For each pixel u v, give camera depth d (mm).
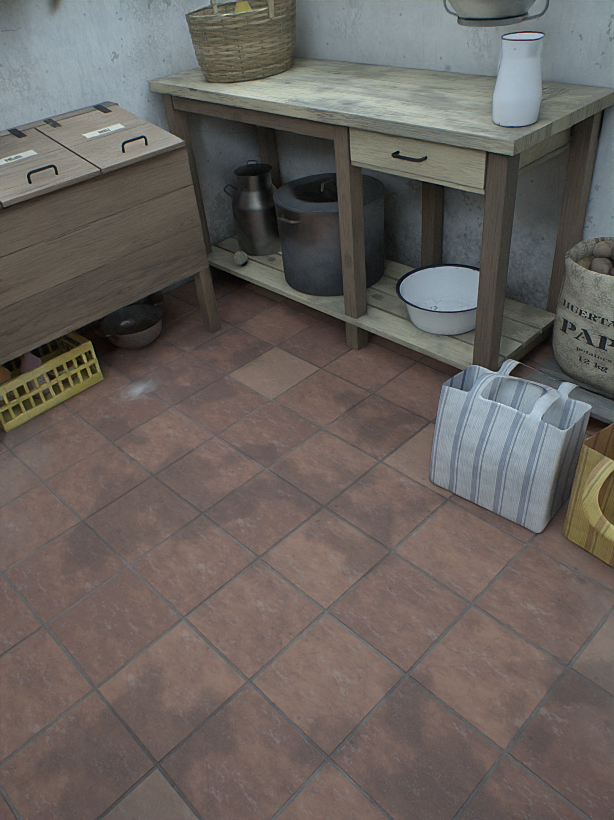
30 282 2101
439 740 1362
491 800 1265
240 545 1822
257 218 2840
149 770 1366
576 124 1989
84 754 1403
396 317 2432
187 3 2590
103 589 1742
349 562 1742
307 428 2192
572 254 1982
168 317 2870
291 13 2416
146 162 2220
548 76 2052
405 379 2360
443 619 1583
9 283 2055
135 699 1491
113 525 1921
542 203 2273
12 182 2010
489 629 1552
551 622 1552
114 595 1723
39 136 2243
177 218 2391
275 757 1364
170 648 1586
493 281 1924
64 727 1454
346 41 2520
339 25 2507
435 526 1813
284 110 2145
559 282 2291
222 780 1337
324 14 2531
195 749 1391
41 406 2379
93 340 2771
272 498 1951
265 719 1429
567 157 2133
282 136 3020
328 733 1393
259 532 1851
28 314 2138
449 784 1294
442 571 1693
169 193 2328
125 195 2213
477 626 1561
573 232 2164
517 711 1395
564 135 2005
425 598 1634
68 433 2284
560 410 1755
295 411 2270
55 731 1449
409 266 2854
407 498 1904
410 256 2822
